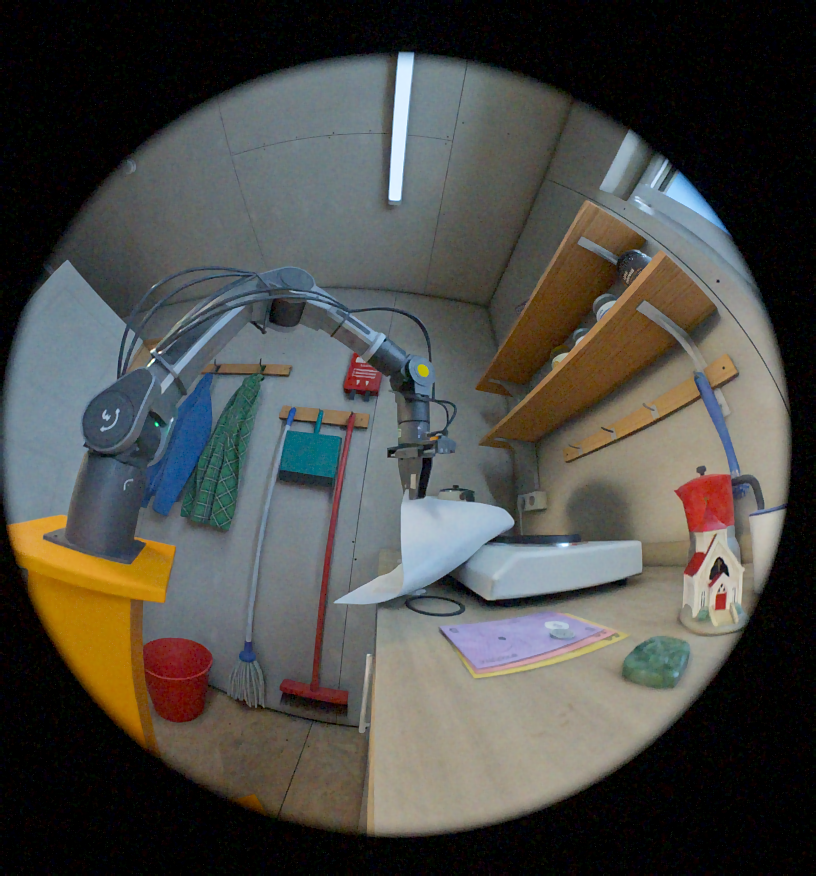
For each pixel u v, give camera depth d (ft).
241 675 1.646
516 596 0.619
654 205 0.681
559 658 0.286
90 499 0.306
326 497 2.927
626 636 0.282
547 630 0.416
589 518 1.640
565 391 1.665
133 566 0.358
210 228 2.813
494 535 1.005
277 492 2.894
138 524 2.417
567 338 2.116
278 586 2.434
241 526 2.670
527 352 2.477
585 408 1.825
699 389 0.650
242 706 1.562
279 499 2.862
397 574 1.055
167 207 2.006
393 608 0.640
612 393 1.510
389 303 4.483
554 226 1.967
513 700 0.200
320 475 2.865
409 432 1.183
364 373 3.517
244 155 1.630
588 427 1.811
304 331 4.029
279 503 2.842
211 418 3.132
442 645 0.405
